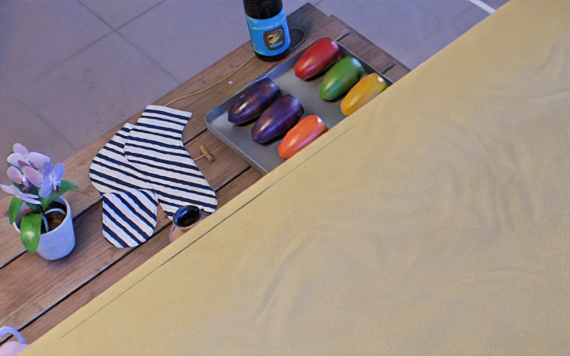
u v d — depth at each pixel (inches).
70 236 80.84
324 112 89.83
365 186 46.46
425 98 49.06
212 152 87.44
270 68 92.73
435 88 49.40
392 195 46.32
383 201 46.14
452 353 42.24
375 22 138.67
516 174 47.12
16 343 73.40
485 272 44.38
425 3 140.74
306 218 45.43
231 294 43.42
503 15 51.98
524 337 42.55
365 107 48.54
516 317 43.09
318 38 94.82
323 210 45.70
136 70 133.49
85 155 87.12
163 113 89.50
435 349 42.36
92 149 87.47
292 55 93.63
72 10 139.30
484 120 48.64
